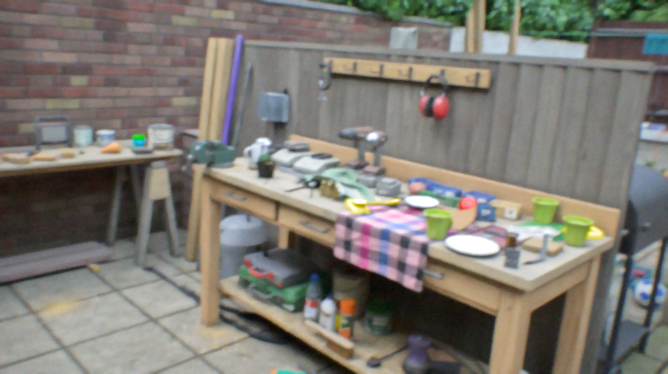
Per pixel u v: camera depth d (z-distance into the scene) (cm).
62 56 360.4
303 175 264.2
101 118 386.6
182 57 420.2
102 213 402.0
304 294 271.1
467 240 182.8
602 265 207.4
